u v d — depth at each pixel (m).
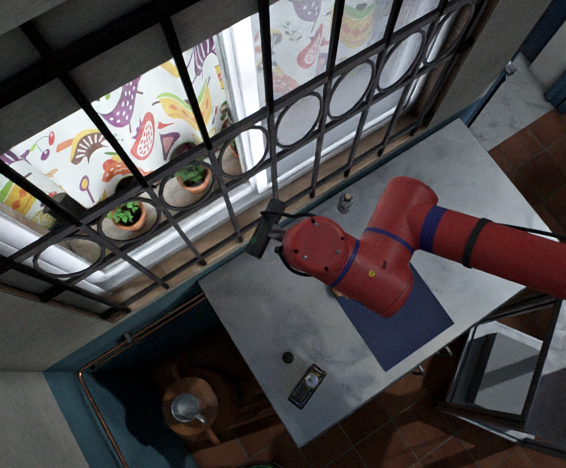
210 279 1.404
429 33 0.898
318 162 1.148
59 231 0.737
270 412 2.203
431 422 2.189
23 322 0.937
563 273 0.774
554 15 2.375
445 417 2.194
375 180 1.483
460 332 1.363
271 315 1.377
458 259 0.878
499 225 0.854
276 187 1.128
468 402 2.040
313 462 2.147
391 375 1.333
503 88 2.636
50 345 1.147
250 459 2.151
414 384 2.233
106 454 1.363
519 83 2.644
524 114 2.594
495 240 0.832
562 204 2.460
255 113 0.789
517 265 0.811
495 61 1.265
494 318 2.002
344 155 1.418
